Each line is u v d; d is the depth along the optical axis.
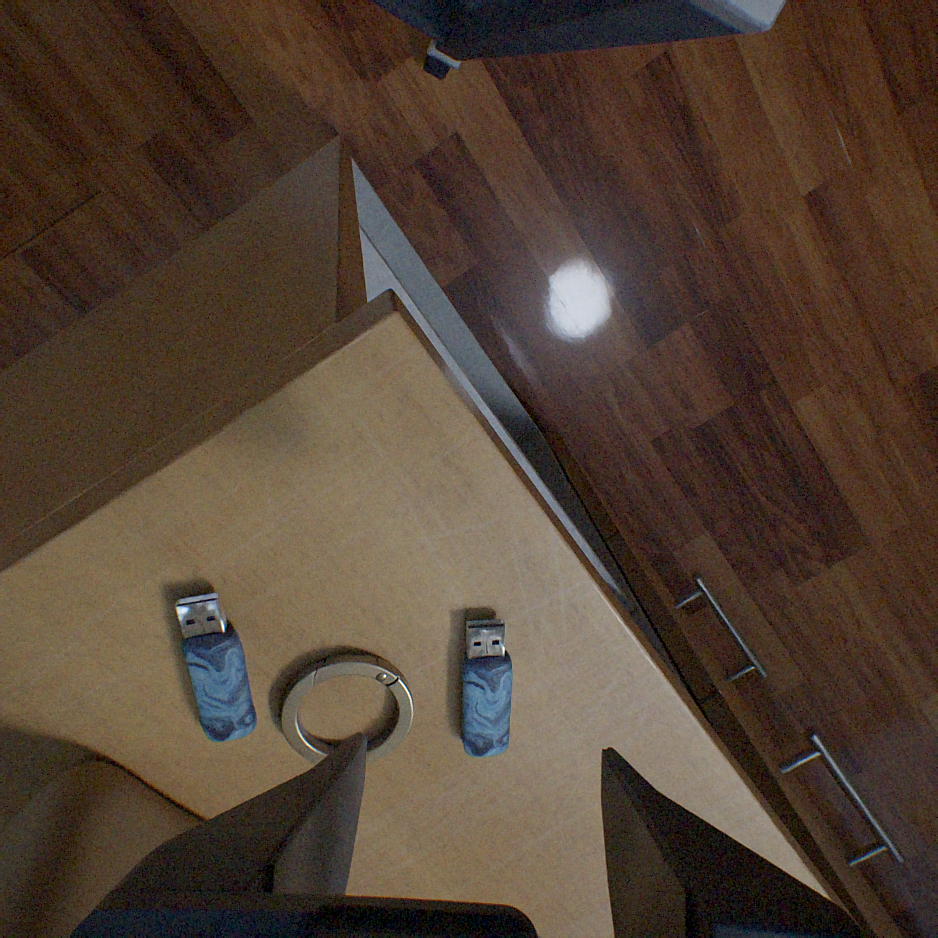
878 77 1.128
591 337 1.216
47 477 0.338
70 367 0.658
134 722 0.282
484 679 0.282
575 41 0.447
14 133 1.038
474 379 1.095
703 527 1.367
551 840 0.326
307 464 0.253
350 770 0.185
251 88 1.043
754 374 1.270
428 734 0.300
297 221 0.572
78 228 1.083
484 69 1.064
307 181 0.790
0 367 1.140
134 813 0.276
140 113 1.042
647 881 0.156
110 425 0.354
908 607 1.474
